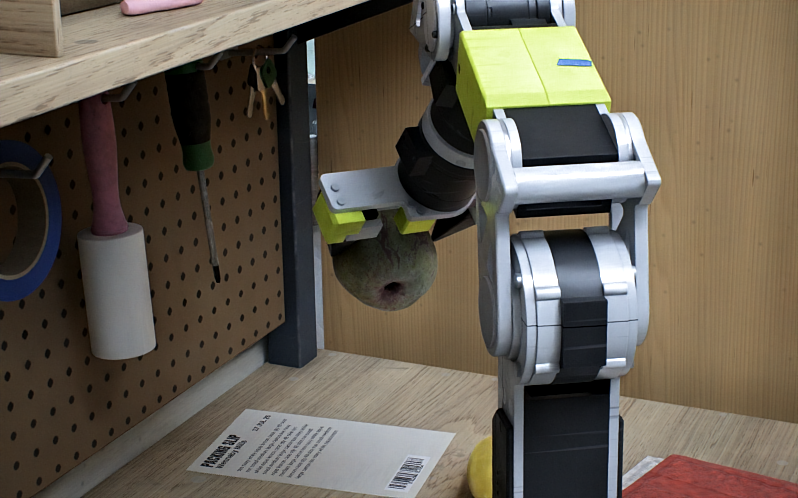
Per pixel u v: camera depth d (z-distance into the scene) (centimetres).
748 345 151.6
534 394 81.9
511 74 80.8
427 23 89.3
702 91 146.3
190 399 150.6
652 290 154.5
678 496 127.8
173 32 85.0
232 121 145.5
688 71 146.4
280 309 158.9
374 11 147.8
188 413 150.6
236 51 142.6
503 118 77.0
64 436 126.3
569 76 80.9
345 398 153.7
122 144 129.1
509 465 79.9
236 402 153.1
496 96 79.0
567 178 73.7
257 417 149.5
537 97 79.2
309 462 139.9
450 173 97.4
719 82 145.3
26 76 73.7
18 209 110.8
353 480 136.3
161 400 139.5
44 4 76.7
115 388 132.4
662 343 155.7
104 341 122.3
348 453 141.6
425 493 133.9
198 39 87.5
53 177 110.5
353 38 161.4
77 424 127.8
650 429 145.8
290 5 97.0
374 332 170.8
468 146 95.2
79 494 135.0
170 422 147.7
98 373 129.8
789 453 140.4
